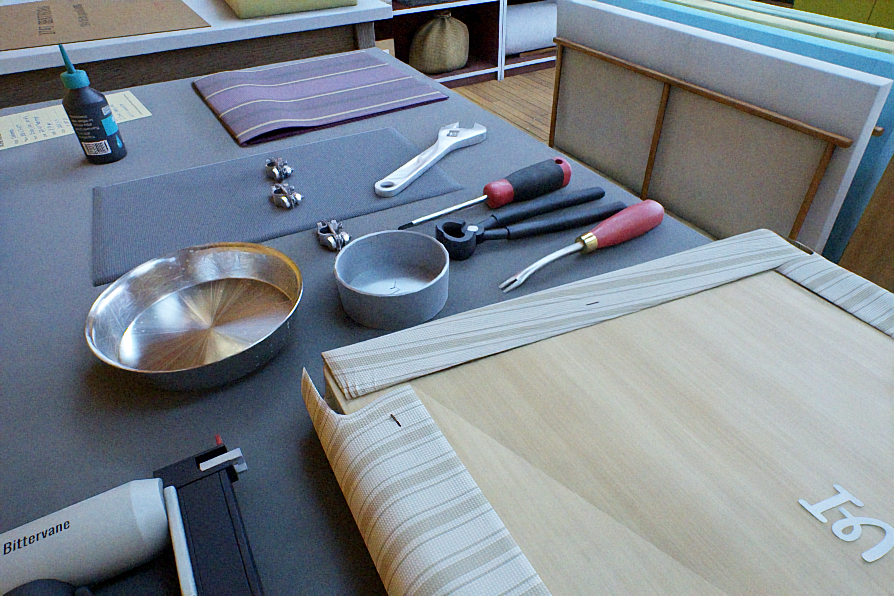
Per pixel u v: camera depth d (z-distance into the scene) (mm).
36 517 321
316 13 1053
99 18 1047
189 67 1024
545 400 320
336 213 584
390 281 486
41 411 383
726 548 251
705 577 242
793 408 313
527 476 282
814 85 1412
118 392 395
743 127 1635
